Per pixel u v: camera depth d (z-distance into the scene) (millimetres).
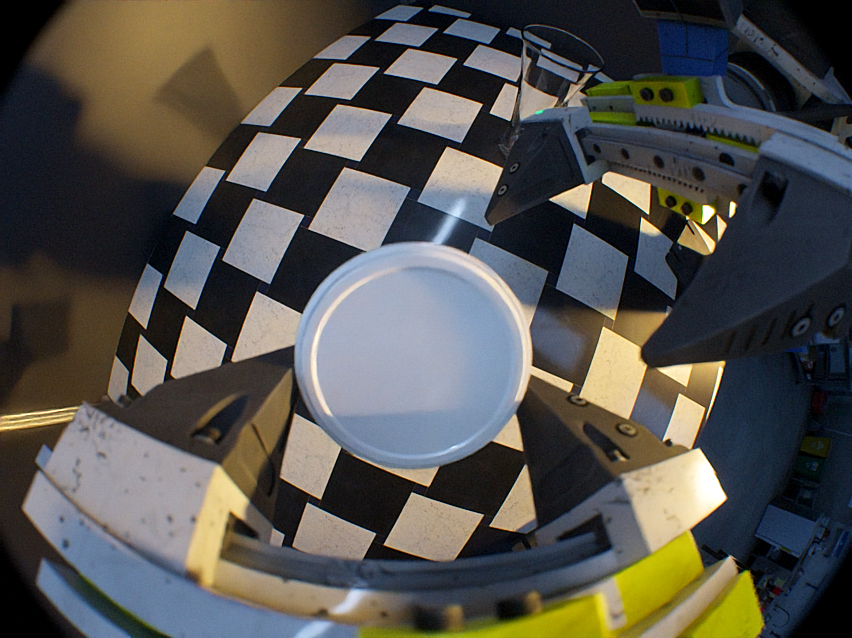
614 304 316
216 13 139
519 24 353
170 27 103
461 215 324
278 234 321
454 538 288
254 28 211
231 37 194
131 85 120
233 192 327
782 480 1009
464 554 285
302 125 337
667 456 51
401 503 293
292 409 79
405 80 346
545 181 122
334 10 288
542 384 95
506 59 356
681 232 319
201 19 130
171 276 316
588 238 323
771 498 995
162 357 305
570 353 310
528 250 321
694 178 60
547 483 70
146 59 111
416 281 75
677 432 299
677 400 304
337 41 361
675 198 86
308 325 74
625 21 212
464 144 334
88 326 225
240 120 336
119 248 246
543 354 310
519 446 300
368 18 362
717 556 791
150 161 227
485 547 287
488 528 290
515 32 368
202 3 108
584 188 330
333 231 321
